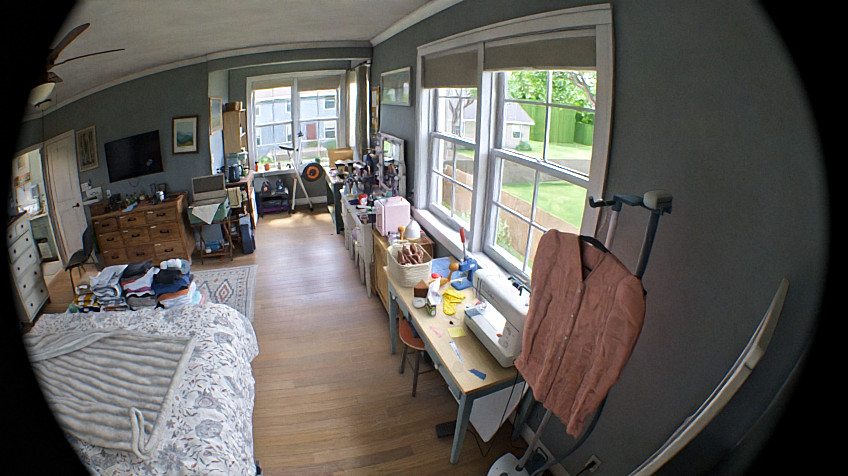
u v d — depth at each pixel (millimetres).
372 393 2090
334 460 1541
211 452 865
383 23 2826
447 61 2162
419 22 2457
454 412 1945
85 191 2911
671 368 838
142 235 3149
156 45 1982
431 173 2849
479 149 1950
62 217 2778
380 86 3699
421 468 1530
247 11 1856
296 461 1489
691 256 787
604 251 797
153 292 1814
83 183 2859
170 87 3089
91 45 1169
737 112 549
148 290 1791
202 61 3145
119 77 2627
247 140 5086
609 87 989
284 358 2334
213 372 1286
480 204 2085
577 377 904
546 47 1277
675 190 828
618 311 740
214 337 1508
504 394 1698
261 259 3844
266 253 4002
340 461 1539
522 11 1333
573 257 907
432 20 2234
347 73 4899
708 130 666
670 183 844
